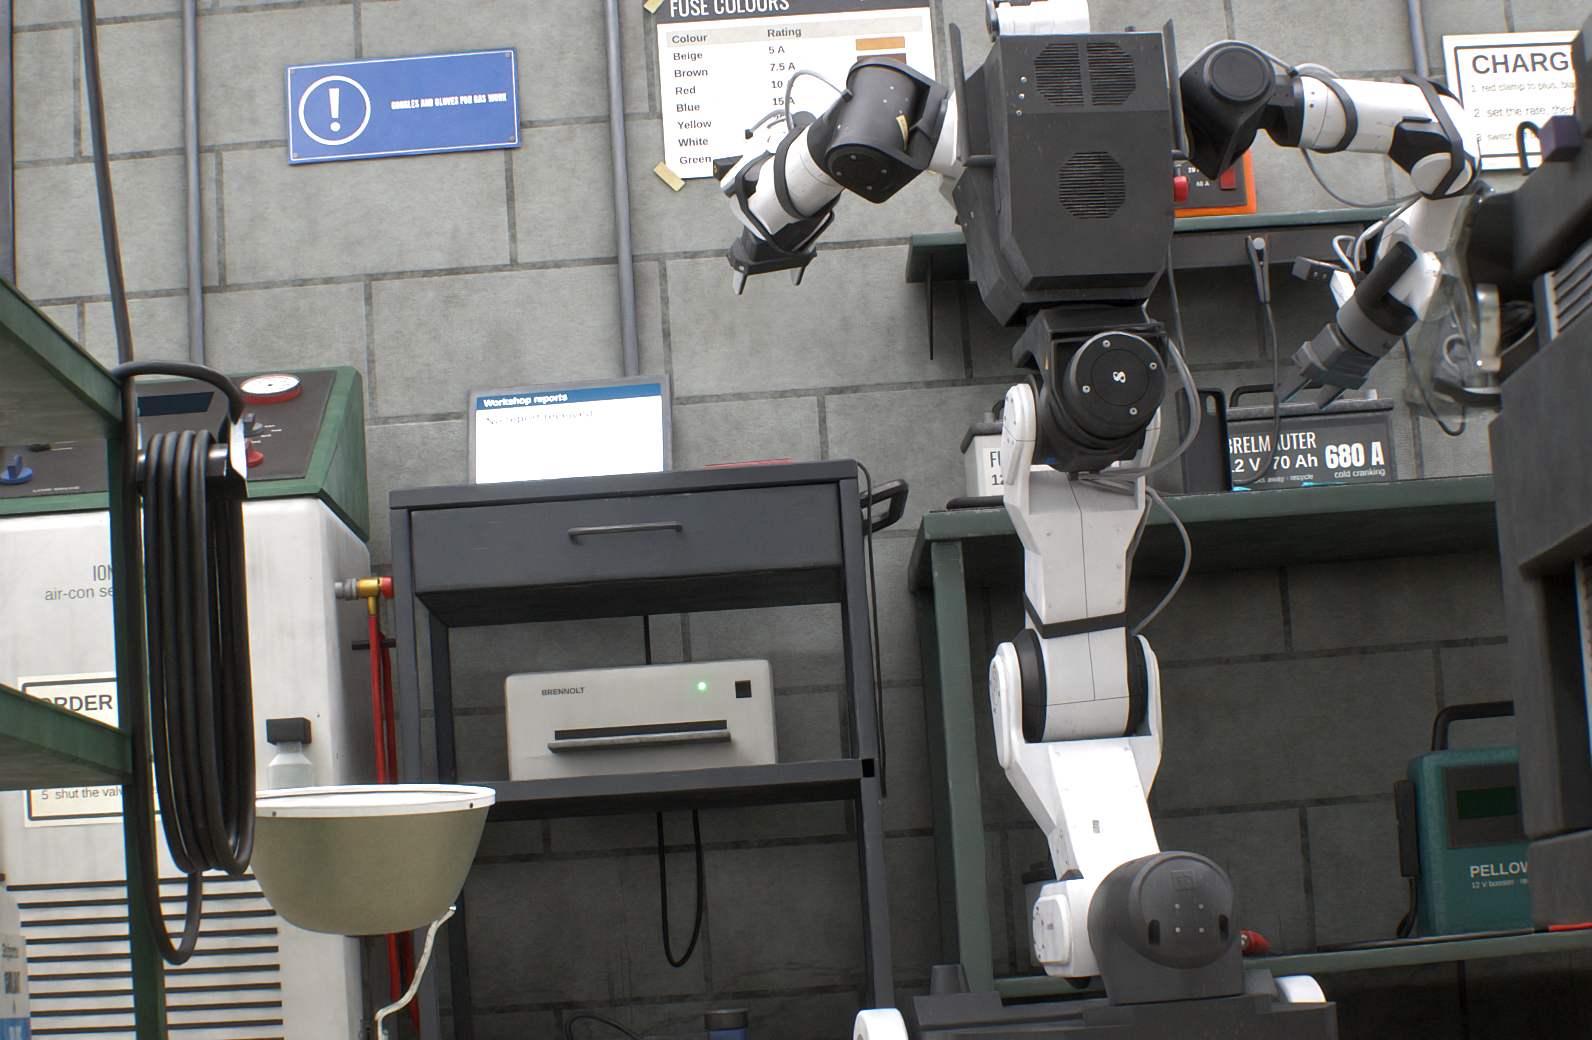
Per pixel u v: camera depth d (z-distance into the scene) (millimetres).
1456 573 4870
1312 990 4007
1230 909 3511
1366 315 4257
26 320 2702
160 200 4960
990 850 4812
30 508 4234
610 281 4939
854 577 4278
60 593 4217
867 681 4258
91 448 4413
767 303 4933
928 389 4914
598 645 4858
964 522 4278
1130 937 3516
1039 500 3954
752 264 4548
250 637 4208
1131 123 3797
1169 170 3807
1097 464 3901
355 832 3236
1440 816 4447
